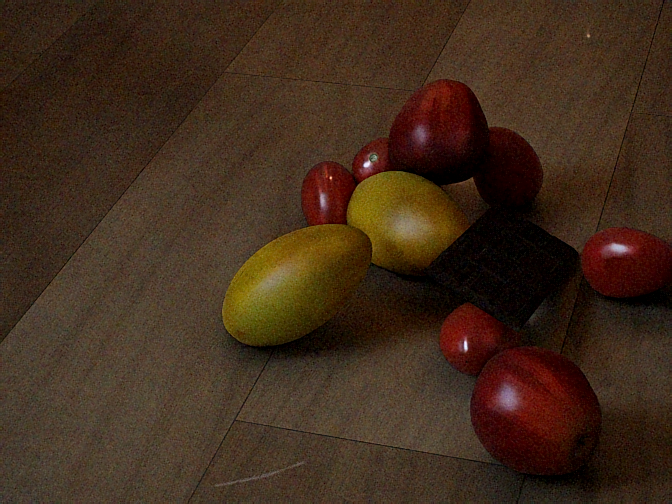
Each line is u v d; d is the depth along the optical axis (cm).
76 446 91.3
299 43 140.2
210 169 120.2
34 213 115.6
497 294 93.9
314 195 108.6
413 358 97.3
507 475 87.2
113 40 142.7
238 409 93.7
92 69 137.4
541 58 134.9
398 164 105.8
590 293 102.7
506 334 92.8
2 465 90.1
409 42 139.2
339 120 126.4
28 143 125.5
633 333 98.5
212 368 97.4
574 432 82.2
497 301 92.6
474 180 111.2
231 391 95.3
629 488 85.8
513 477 87.0
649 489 85.6
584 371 95.3
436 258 94.8
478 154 104.6
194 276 106.9
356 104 128.8
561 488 86.0
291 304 94.7
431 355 97.5
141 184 118.7
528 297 95.5
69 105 131.3
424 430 91.1
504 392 83.5
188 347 99.6
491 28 141.0
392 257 102.4
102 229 113.1
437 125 103.5
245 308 95.8
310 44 139.8
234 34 142.6
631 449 88.7
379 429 91.3
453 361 92.8
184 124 127.2
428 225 100.6
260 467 88.8
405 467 88.2
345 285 95.3
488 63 134.6
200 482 88.0
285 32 142.5
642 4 144.1
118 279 107.0
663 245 98.2
